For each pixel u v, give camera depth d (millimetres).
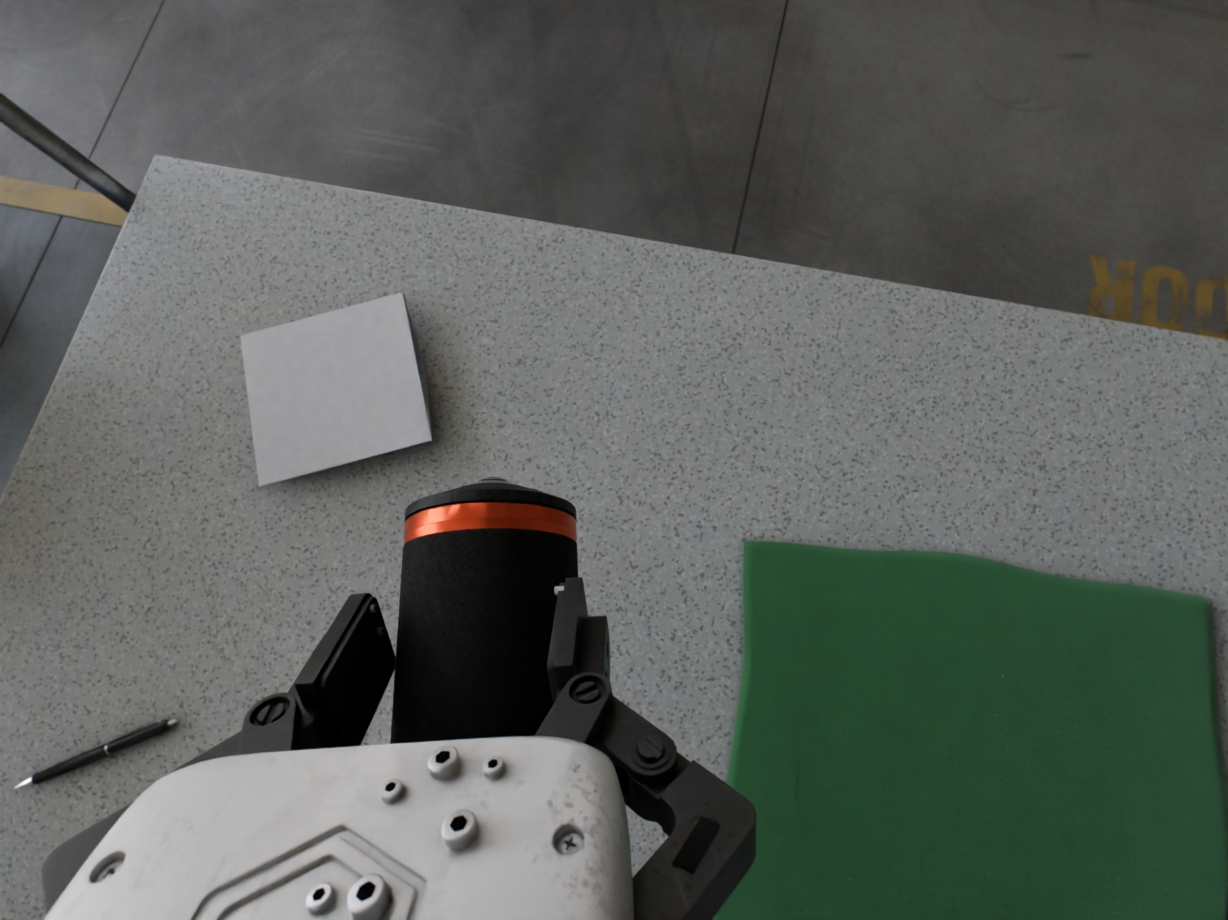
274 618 537
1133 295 1467
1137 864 454
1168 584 499
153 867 110
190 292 615
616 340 575
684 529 532
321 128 1716
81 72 1813
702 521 533
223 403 585
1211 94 1573
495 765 120
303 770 124
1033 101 1600
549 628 199
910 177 1572
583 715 149
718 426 551
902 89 1631
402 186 1658
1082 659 487
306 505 558
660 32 1719
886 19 1684
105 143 1750
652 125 1653
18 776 520
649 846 479
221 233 628
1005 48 1640
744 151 1618
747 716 491
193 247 626
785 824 473
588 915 98
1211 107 1565
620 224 1593
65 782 517
